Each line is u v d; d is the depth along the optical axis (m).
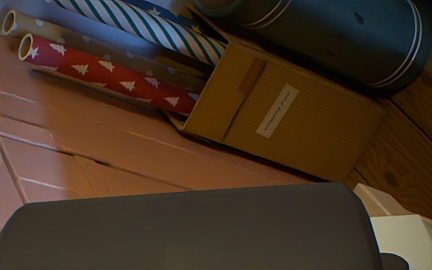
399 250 0.109
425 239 0.111
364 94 1.787
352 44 1.584
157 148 1.511
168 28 1.482
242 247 0.069
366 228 0.070
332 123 1.715
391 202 0.613
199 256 0.069
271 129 1.664
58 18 1.598
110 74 1.485
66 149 1.268
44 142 1.264
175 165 1.492
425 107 1.679
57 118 1.397
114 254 0.070
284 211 0.072
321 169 1.773
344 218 0.071
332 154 1.762
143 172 1.359
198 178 1.454
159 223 0.073
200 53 1.531
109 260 0.069
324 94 1.666
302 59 1.757
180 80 1.668
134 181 1.317
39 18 1.584
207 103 1.569
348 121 1.729
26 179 1.152
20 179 1.142
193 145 1.612
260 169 1.698
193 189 1.413
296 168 1.746
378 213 0.592
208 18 1.588
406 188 1.689
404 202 1.687
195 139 1.643
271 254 0.068
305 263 0.067
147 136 1.532
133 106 1.614
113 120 1.509
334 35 1.556
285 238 0.069
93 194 1.214
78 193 1.196
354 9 1.544
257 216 0.072
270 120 1.650
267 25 1.524
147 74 1.630
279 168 1.763
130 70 1.514
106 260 0.069
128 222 0.073
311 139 1.718
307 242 0.068
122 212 0.076
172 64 1.706
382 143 1.755
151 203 0.077
